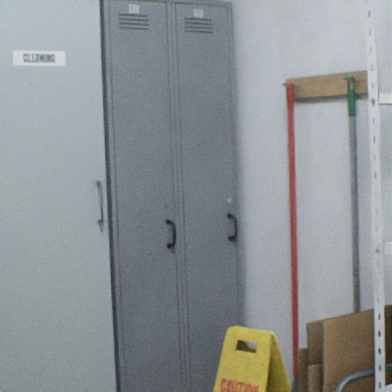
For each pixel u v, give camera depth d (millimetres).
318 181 3361
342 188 3269
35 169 3081
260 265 3643
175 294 3496
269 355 2983
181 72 3491
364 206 3192
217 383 3121
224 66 3621
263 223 3613
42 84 3090
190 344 3546
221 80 3613
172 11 3457
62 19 3130
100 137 3239
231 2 3673
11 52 3014
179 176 3496
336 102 3263
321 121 3328
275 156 3533
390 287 3121
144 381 3414
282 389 3066
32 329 3086
